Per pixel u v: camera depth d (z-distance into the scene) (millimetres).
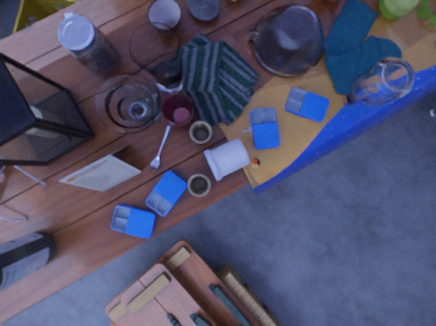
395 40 643
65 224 601
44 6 1252
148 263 1351
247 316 1181
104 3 938
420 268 1383
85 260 598
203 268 1188
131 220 588
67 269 596
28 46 923
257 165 614
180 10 573
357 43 634
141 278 1114
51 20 930
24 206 601
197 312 1112
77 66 621
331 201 1390
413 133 1421
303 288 1363
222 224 1370
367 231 1386
